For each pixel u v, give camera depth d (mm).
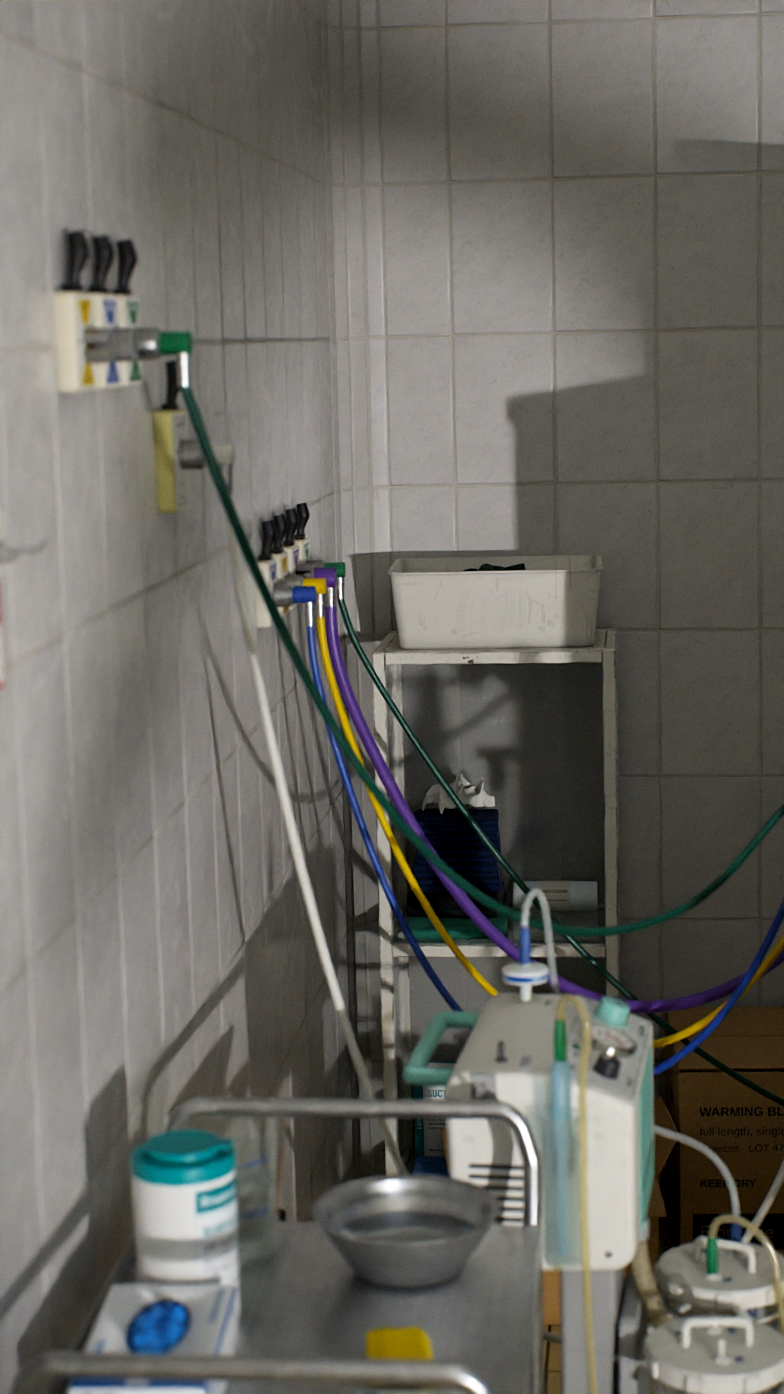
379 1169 4935
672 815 4774
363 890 4836
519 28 4569
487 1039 2887
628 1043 2899
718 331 4617
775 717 4722
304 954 4177
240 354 3558
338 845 4655
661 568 4700
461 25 4581
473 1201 2576
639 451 4669
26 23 2324
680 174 4581
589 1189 2754
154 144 2936
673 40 4542
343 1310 2434
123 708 2732
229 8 3488
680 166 4577
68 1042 2458
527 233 4627
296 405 4138
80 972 2516
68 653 2471
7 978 2224
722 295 4606
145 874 2846
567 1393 2905
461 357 4678
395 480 4729
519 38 4572
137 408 2827
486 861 4614
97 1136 2583
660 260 4608
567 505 4700
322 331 4486
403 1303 2448
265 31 3828
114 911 2677
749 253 4588
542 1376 2689
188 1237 2359
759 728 4730
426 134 4618
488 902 3056
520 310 4651
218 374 3370
